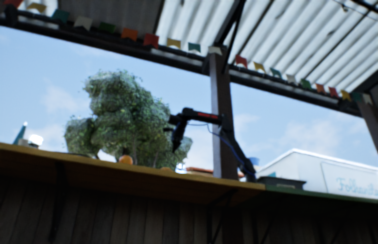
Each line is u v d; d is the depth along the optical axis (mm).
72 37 2750
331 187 4633
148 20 2579
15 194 1286
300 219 1754
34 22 2519
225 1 2387
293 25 2556
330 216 1822
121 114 8209
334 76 3102
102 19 2568
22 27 2606
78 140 8741
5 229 1188
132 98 8426
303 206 1582
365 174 5220
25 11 2429
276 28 2611
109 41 2703
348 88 3320
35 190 1329
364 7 2260
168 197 1480
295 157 4724
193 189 1338
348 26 2534
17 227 1211
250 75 3148
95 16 2521
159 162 10080
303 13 2448
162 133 8945
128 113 8478
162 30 2675
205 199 1489
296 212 1718
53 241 1234
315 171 4726
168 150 10053
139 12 2480
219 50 2389
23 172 1238
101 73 8898
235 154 1409
